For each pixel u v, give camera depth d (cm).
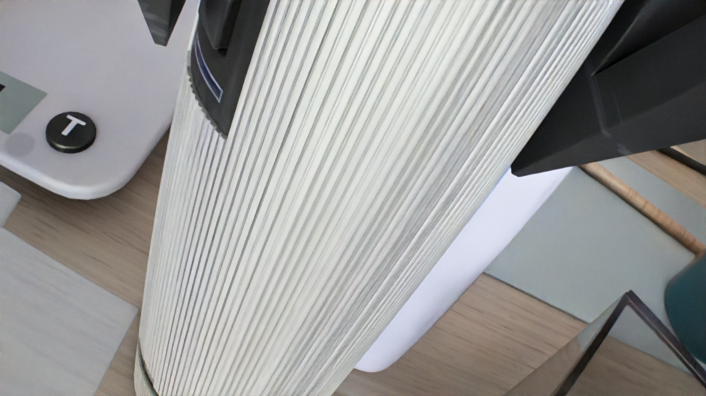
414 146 6.9
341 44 6.1
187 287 10.3
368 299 9.5
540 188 12.5
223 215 8.6
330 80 6.5
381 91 6.4
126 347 17.1
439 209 8.0
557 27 5.9
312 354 10.6
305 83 6.6
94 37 22.5
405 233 8.2
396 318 16.3
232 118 7.6
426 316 16.0
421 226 8.2
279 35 6.4
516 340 22.4
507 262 24.8
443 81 6.3
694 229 32.3
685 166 37.4
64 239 18.5
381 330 11.4
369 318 10.2
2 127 18.1
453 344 21.3
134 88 21.4
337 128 6.9
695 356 24.9
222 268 9.3
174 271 10.4
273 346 10.4
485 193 8.6
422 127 6.7
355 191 7.5
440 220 8.4
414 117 6.6
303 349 10.5
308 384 11.8
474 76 6.2
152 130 20.4
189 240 9.5
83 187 18.0
